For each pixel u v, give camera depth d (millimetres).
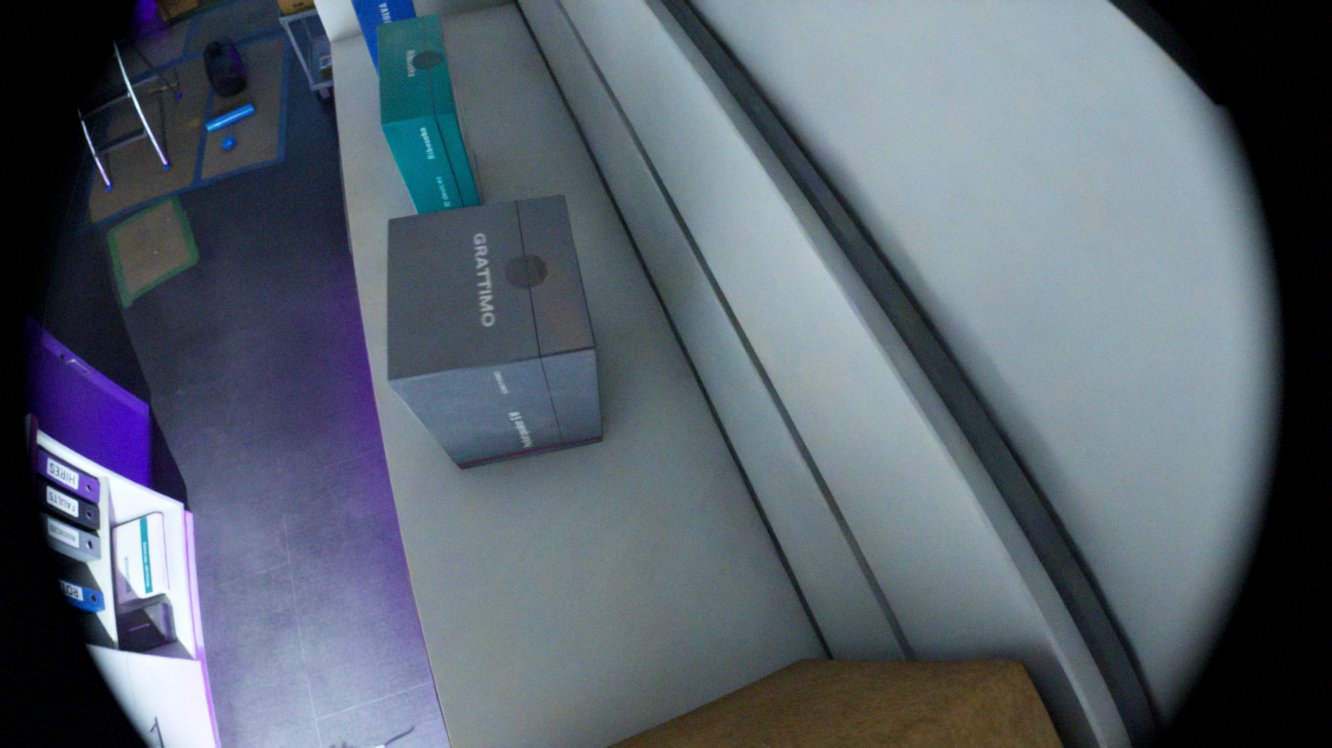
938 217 168
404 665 1823
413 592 317
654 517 346
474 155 469
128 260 2550
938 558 184
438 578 321
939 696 139
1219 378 100
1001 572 155
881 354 183
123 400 1957
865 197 198
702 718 259
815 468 267
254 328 2407
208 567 1911
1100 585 145
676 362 400
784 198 213
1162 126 97
